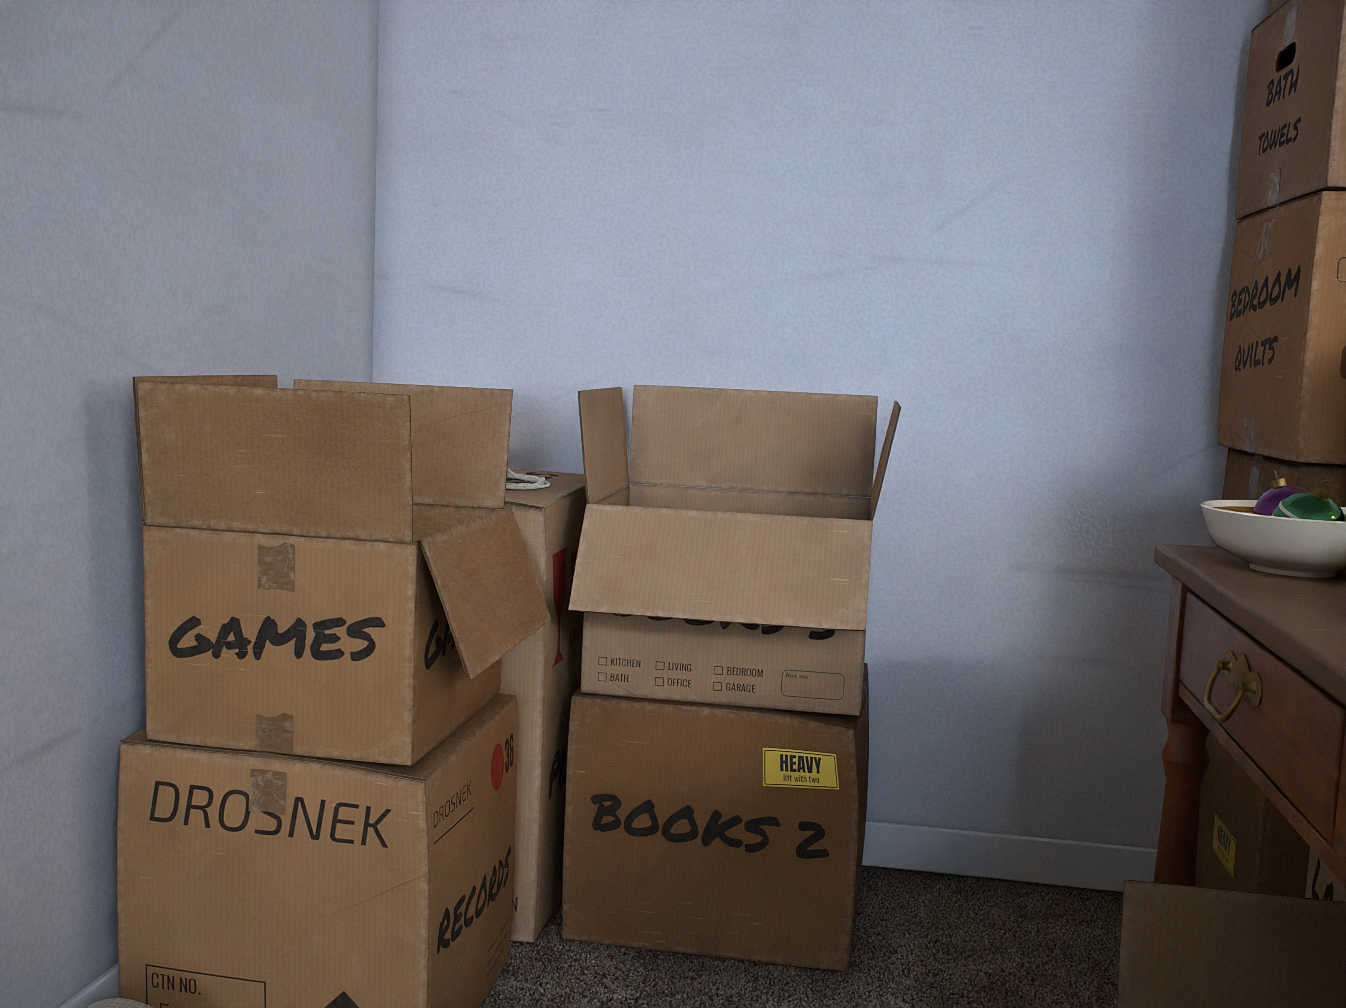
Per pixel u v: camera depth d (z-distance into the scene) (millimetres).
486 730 1814
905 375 2363
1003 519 2361
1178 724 1332
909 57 2305
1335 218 1788
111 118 1651
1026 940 2169
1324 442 1820
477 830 1774
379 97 2470
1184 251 2264
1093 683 2365
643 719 2032
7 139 1462
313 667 1611
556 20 2400
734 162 2374
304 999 1651
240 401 1572
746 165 2371
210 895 1657
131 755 1666
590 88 2403
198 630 1632
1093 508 2333
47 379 1557
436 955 1651
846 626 1885
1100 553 2339
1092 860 2386
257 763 1636
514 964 2007
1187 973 1310
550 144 2425
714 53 2359
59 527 1597
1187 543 2313
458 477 1955
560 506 2076
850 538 1950
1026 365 2327
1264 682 1027
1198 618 1251
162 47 1753
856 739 2012
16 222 1486
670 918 2054
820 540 1953
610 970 2001
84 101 1594
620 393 2341
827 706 2005
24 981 1584
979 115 2296
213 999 1675
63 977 1662
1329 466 1843
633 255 2422
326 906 1632
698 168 2385
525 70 2419
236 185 1970
